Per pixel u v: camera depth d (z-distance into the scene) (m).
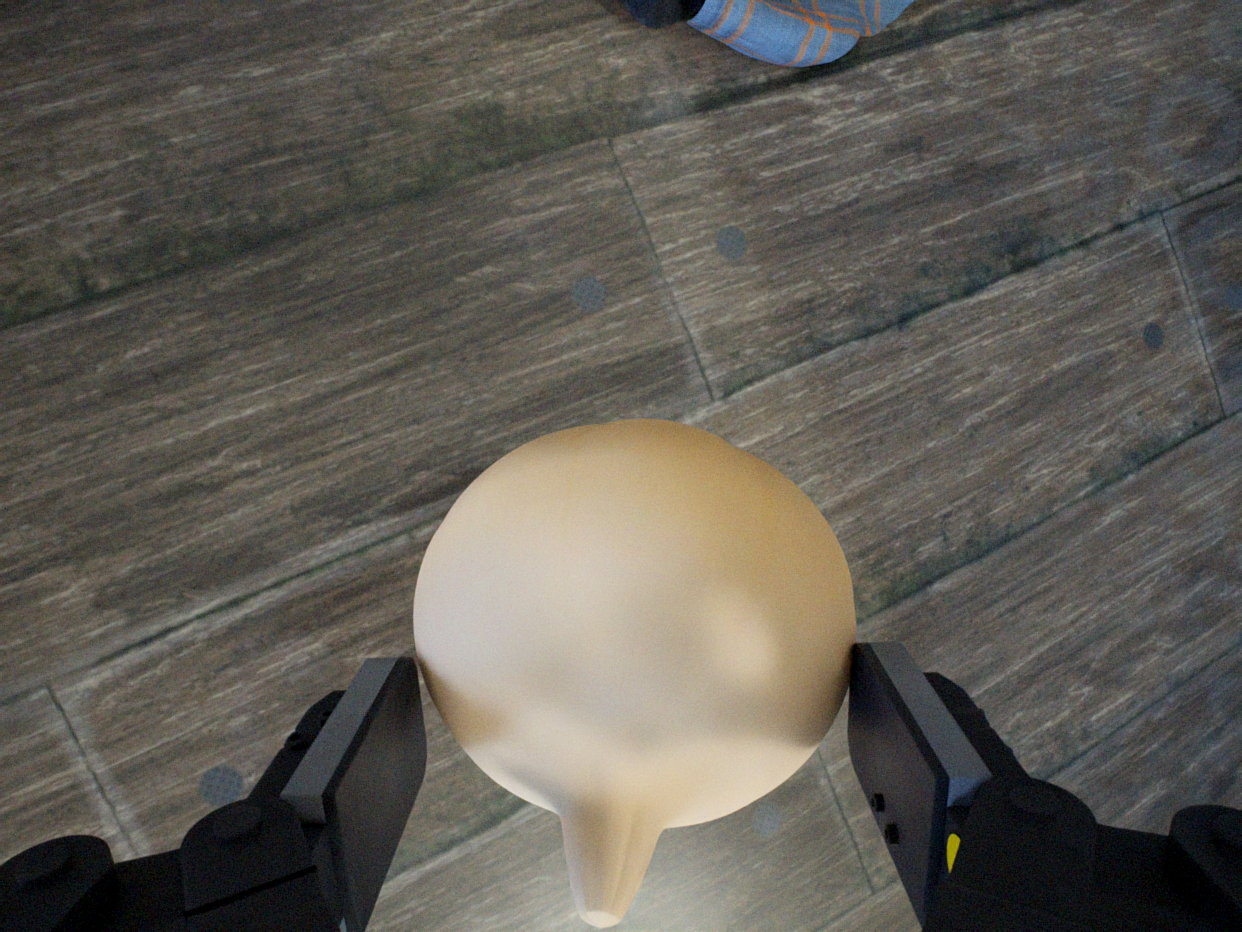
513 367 0.269
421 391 0.260
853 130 0.309
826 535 0.122
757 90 0.297
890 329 0.313
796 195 0.301
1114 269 0.347
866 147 0.310
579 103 0.277
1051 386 0.336
